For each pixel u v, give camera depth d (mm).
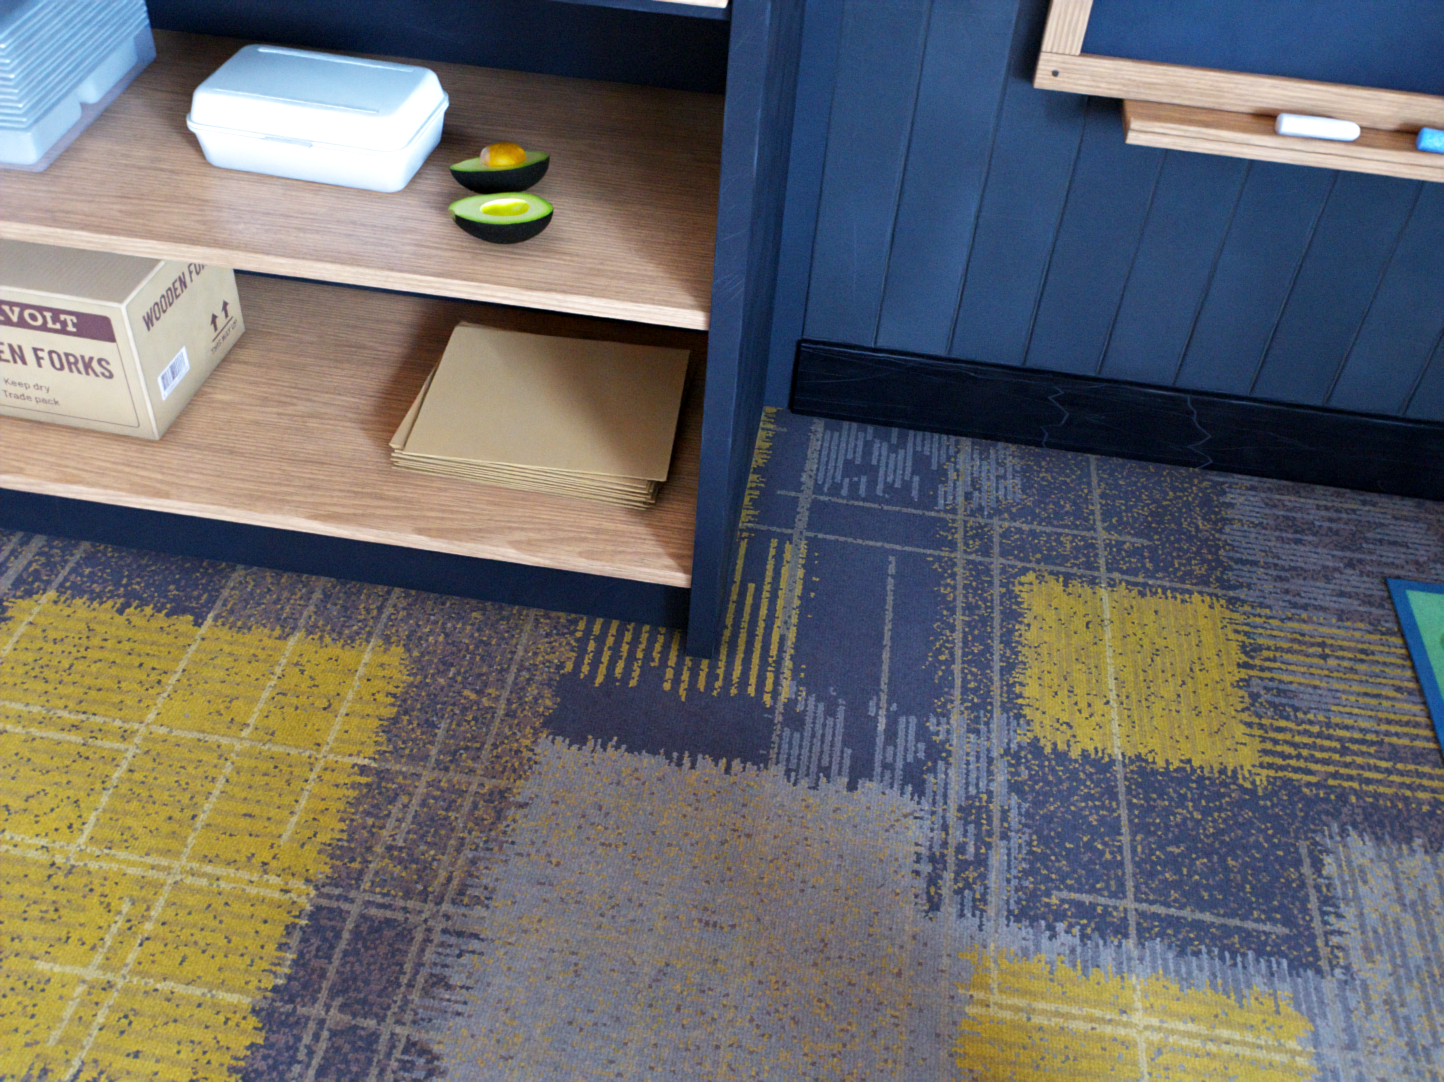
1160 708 1569
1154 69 1513
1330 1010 1299
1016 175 1664
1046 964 1320
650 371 1723
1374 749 1541
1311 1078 1248
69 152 1442
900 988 1293
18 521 1664
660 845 1396
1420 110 1499
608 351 1750
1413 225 1631
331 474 1605
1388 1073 1255
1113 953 1332
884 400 1897
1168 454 1886
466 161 1423
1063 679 1594
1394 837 1453
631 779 1455
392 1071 1206
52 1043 1206
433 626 1600
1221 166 1619
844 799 1451
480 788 1435
